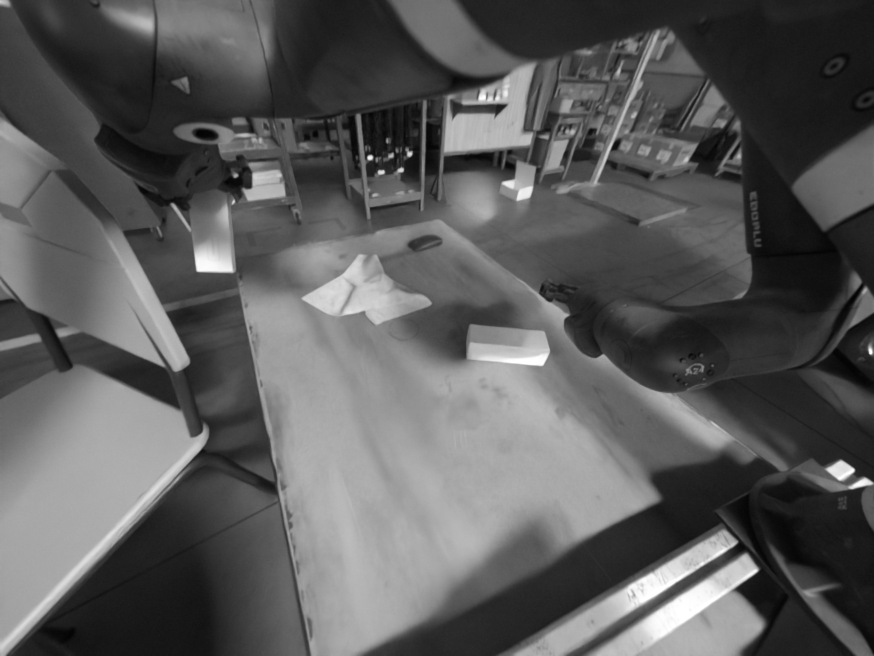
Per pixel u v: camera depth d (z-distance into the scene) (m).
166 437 0.488
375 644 0.292
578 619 0.284
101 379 0.562
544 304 0.711
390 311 0.655
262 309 0.642
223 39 0.221
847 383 1.540
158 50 0.207
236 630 0.783
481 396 0.509
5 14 1.377
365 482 0.399
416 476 0.408
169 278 1.875
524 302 0.712
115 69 0.201
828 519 0.310
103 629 0.774
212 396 1.281
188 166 0.316
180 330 1.554
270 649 0.762
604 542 0.364
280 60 0.238
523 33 0.071
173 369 0.422
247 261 0.777
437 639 0.297
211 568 0.870
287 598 0.832
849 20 0.125
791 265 0.292
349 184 2.900
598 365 0.576
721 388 1.468
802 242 0.279
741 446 0.468
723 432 0.485
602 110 5.411
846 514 0.299
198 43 0.216
